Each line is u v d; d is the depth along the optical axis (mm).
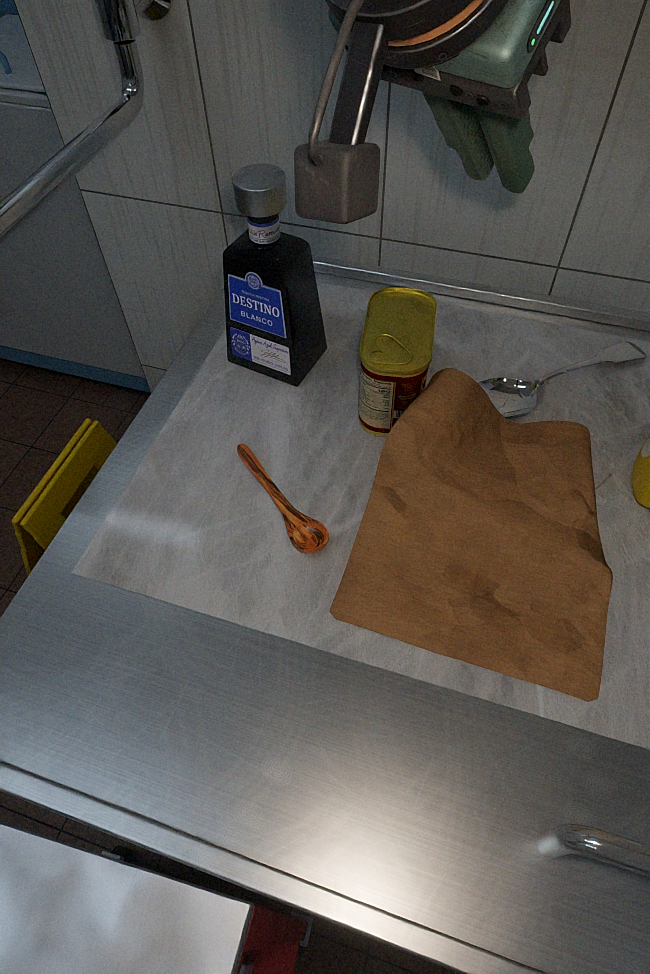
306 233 736
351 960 1036
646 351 596
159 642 434
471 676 414
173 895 360
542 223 639
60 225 1381
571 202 614
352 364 595
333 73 196
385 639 431
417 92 580
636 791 371
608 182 589
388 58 223
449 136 319
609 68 520
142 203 777
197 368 598
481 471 493
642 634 429
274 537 482
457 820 365
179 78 639
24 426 1768
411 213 675
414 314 512
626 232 620
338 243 733
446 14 196
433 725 397
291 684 414
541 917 336
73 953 345
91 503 506
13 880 366
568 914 337
